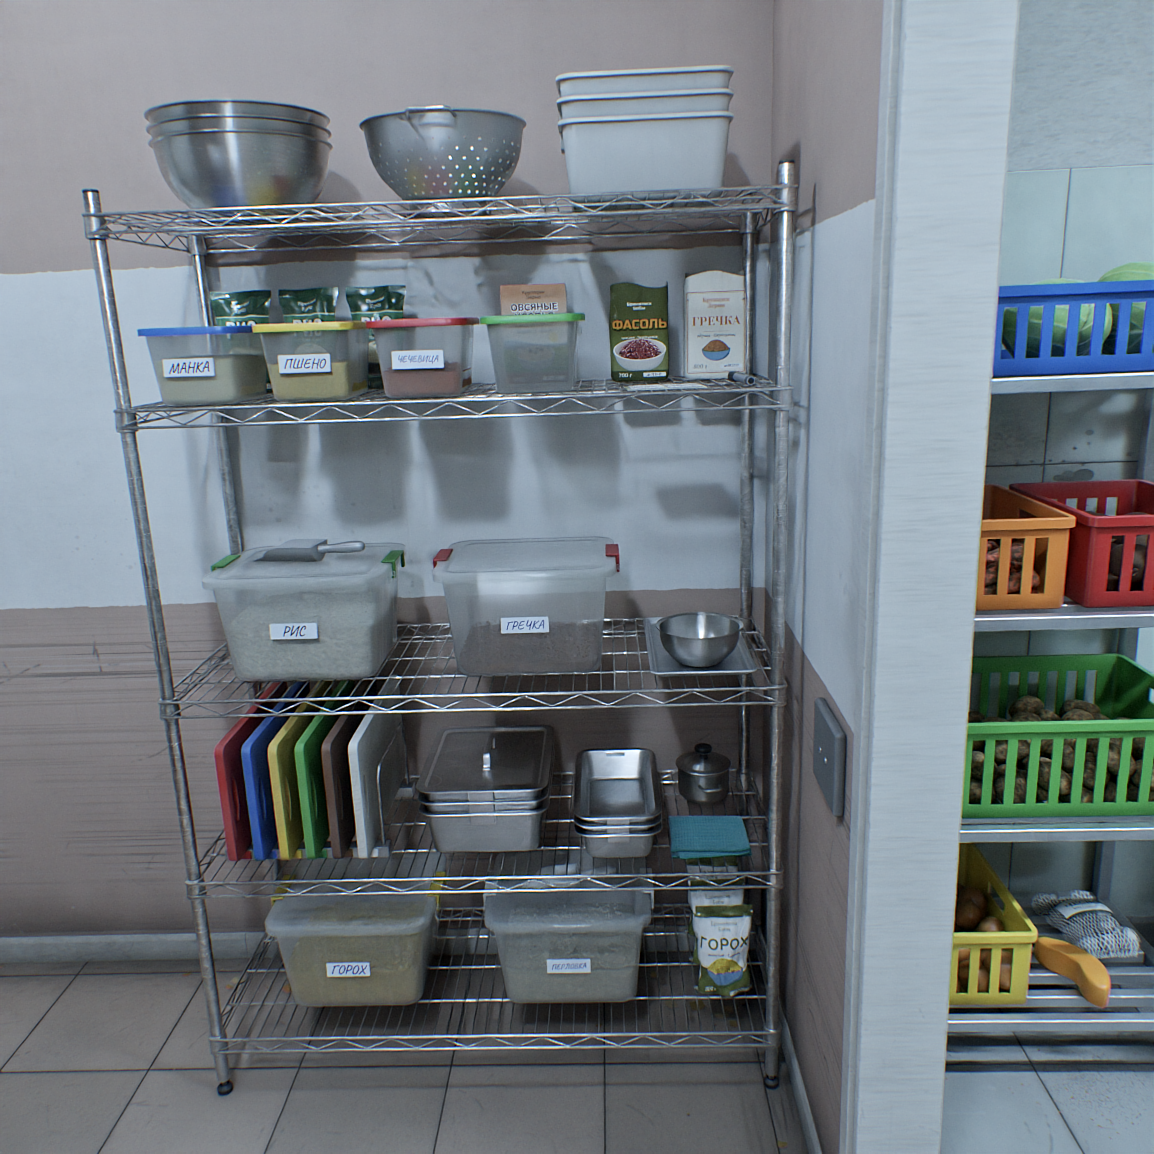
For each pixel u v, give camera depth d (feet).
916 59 3.713
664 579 7.365
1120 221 6.648
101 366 7.080
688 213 6.299
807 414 5.648
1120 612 5.805
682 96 5.427
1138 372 5.632
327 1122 6.534
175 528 7.370
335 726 6.495
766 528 7.207
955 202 3.836
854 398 4.585
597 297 6.863
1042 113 6.493
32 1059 7.221
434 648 7.555
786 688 6.573
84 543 7.419
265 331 5.565
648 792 6.912
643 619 7.381
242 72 6.563
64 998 7.869
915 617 4.264
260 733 6.435
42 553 7.448
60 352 7.063
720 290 6.303
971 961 6.531
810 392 5.551
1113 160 6.554
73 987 7.996
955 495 4.125
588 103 5.451
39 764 7.896
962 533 4.165
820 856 5.643
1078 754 6.139
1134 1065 6.774
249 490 7.281
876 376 4.076
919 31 3.689
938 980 4.716
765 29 6.411
